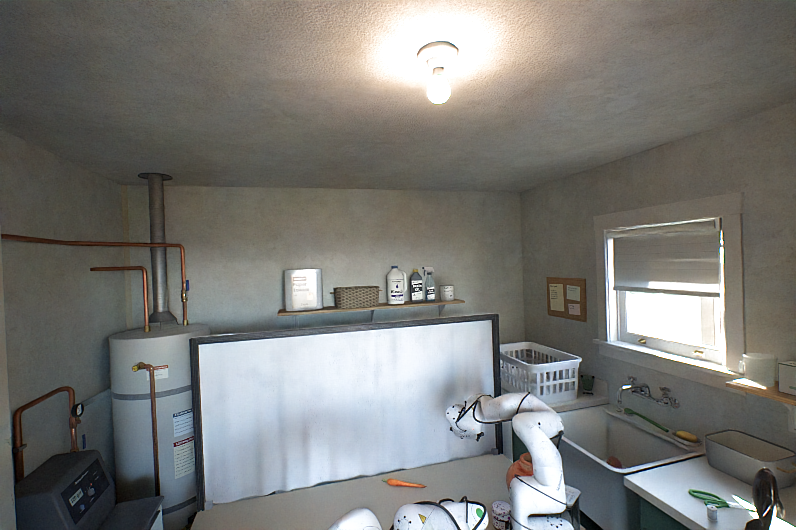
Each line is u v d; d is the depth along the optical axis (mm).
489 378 2097
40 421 1563
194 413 1648
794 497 1323
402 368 1955
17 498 1240
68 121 1366
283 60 1022
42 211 1630
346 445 1871
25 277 1511
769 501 1077
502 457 2019
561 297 2725
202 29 874
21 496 1246
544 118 1522
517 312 3192
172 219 2477
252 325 2612
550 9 849
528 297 3139
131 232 2412
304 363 1817
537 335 3039
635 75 1178
